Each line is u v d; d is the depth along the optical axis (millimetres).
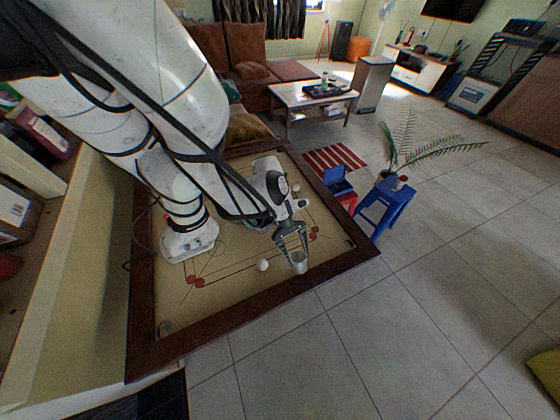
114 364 559
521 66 2343
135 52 172
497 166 2171
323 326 1098
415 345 1063
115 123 311
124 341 625
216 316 546
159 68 185
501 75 2771
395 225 1579
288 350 1021
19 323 346
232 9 3386
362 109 2836
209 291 604
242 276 638
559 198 1880
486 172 2091
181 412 863
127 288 727
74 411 576
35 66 173
